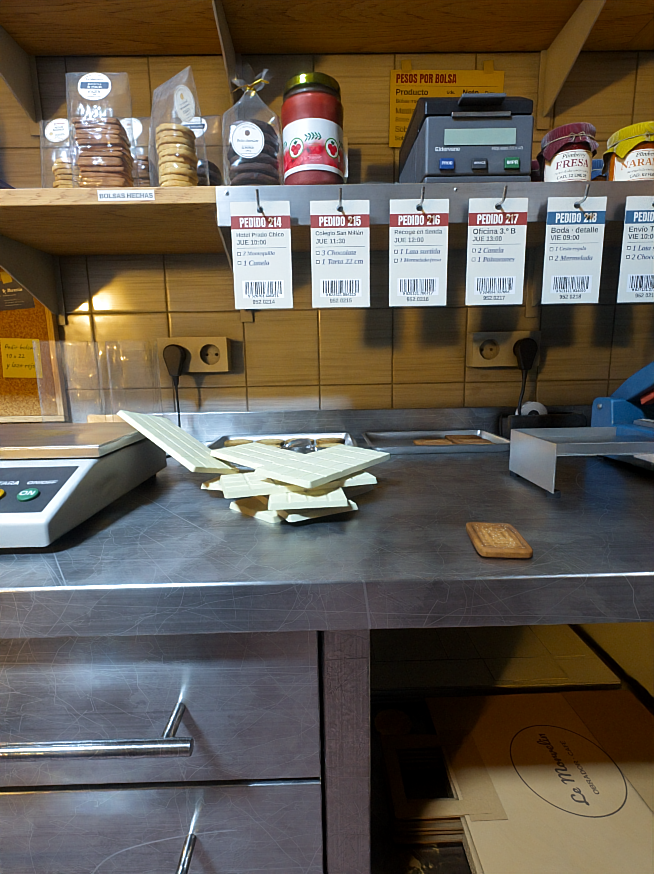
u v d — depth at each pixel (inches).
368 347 35.68
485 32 30.17
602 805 19.37
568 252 23.70
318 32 29.89
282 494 17.35
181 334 35.25
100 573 13.14
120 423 24.34
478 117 23.87
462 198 23.69
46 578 12.89
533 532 15.67
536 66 32.38
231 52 30.22
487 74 32.36
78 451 17.50
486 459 27.56
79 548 15.00
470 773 20.97
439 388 36.36
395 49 31.64
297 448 26.55
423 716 26.28
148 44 30.70
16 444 18.03
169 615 12.55
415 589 12.53
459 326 35.48
